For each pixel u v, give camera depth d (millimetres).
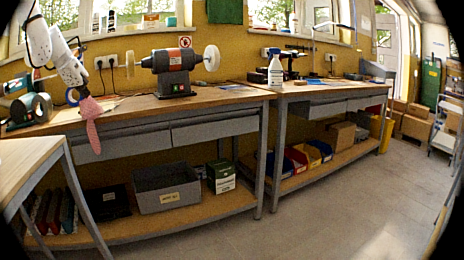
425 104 4520
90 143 830
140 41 1383
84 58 1221
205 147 1863
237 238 1301
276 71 1311
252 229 1379
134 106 950
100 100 1112
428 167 1800
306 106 1410
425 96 4492
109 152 883
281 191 1489
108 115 818
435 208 1134
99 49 1258
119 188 1319
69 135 773
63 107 1031
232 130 1152
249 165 1840
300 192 1759
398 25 3849
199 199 1354
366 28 2568
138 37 1367
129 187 1492
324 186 1810
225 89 1286
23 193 268
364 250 1029
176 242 1253
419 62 4558
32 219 919
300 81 1473
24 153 369
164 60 1031
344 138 1986
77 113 868
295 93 1250
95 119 792
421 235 940
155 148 984
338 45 2326
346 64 2487
